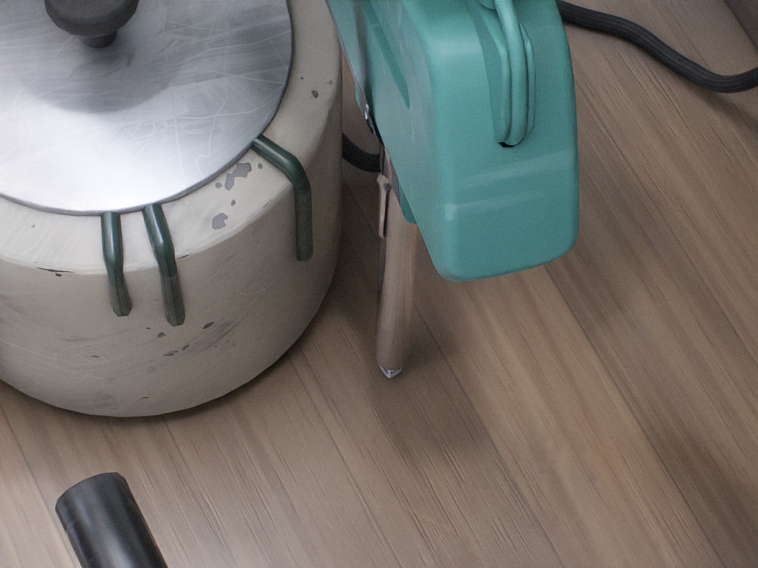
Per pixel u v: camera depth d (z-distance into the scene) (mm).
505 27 450
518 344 762
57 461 737
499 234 493
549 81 470
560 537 728
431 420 748
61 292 642
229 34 653
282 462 739
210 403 749
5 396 748
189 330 678
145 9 654
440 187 482
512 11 450
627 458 742
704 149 802
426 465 740
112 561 564
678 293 773
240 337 702
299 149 647
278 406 749
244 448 741
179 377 707
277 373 755
